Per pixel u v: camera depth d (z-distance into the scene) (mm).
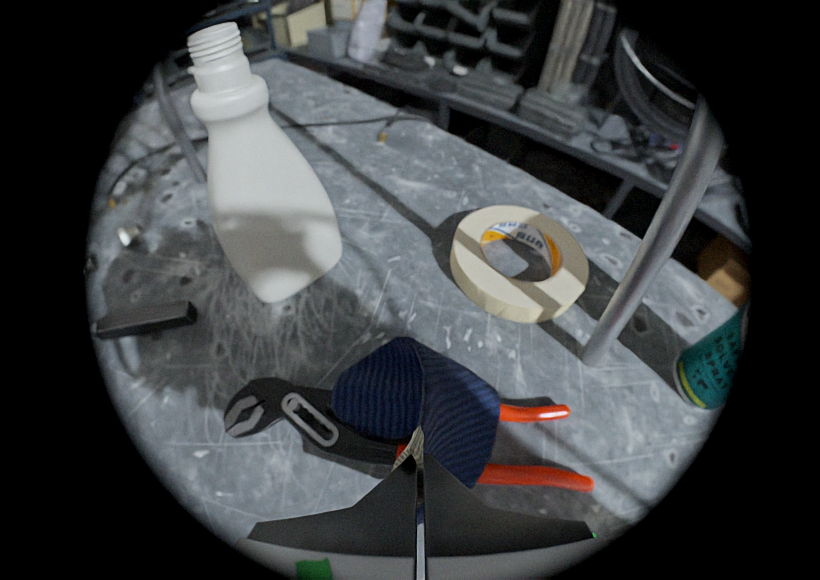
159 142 416
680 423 199
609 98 1661
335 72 2857
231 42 121
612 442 192
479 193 363
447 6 1303
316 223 222
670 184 120
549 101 1201
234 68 129
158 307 219
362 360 217
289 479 170
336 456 170
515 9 1397
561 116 1177
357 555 52
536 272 288
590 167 1961
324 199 219
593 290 278
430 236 311
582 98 1201
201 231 297
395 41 1747
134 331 213
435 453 148
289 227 204
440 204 345
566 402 210
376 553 52
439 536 57
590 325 253
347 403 186
